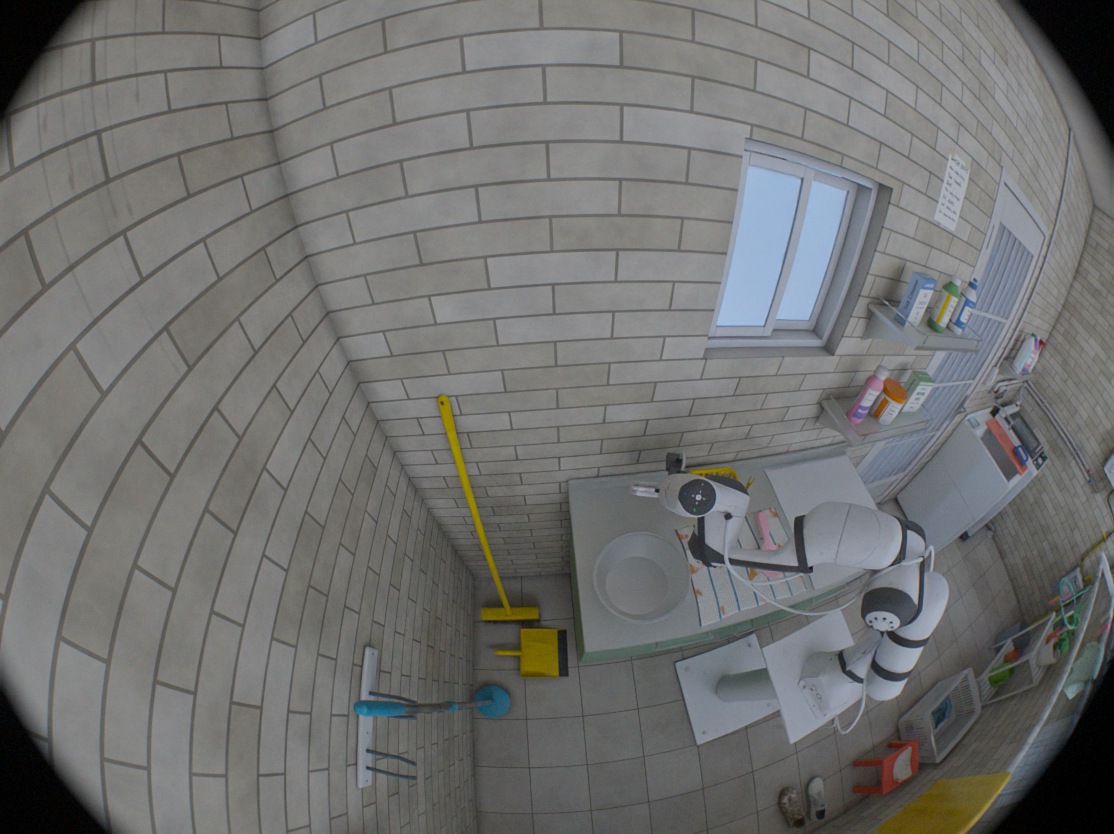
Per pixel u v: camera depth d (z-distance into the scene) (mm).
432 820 481
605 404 841
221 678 209
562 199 510
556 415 857
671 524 968
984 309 629
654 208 523
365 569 663
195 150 209
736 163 456
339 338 658
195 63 132
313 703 353
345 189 454
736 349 789
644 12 283
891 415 752
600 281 619
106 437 149
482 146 440
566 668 1319
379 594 699
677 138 435
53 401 83
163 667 136
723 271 606
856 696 527
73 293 96
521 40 322
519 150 449
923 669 817
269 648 317
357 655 535
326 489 573
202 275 283
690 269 604
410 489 1005
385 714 404
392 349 691
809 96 342
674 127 422
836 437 1040
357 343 671
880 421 786
